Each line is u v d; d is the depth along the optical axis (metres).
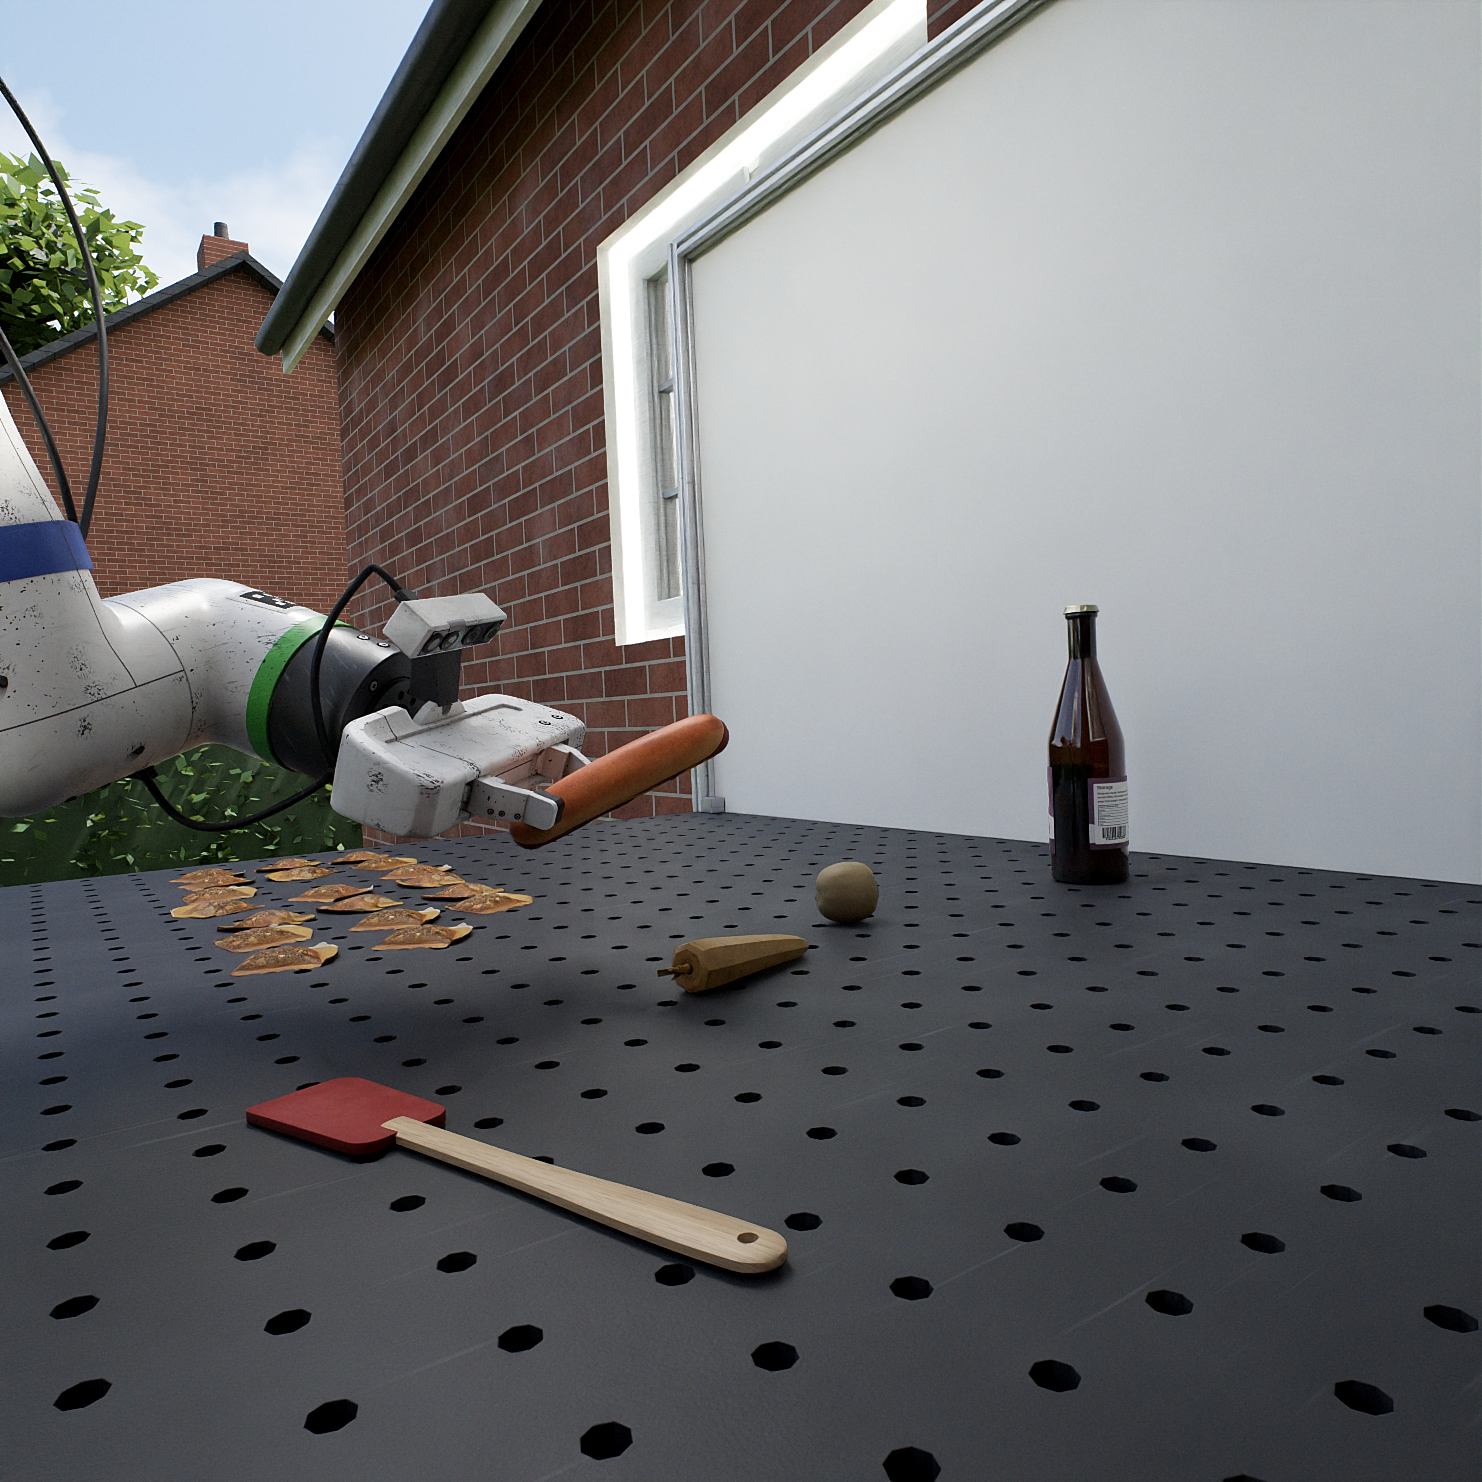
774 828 1.485
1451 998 0.551
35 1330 0.298
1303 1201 0.340
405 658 0.656
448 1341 0.284
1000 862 1.081
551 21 2.574
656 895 0.974
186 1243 0.345
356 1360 0.277
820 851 1.225
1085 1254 0.314
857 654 1.461
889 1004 0.585
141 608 0.613
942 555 1.318
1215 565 1.020
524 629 2.927
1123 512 1.101
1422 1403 0.242
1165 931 0.735
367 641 0.651
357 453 4.281
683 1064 0.501
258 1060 0.535
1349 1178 0.355
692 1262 0.319
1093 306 1.117
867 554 1.433
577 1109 0.448
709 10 2.004
